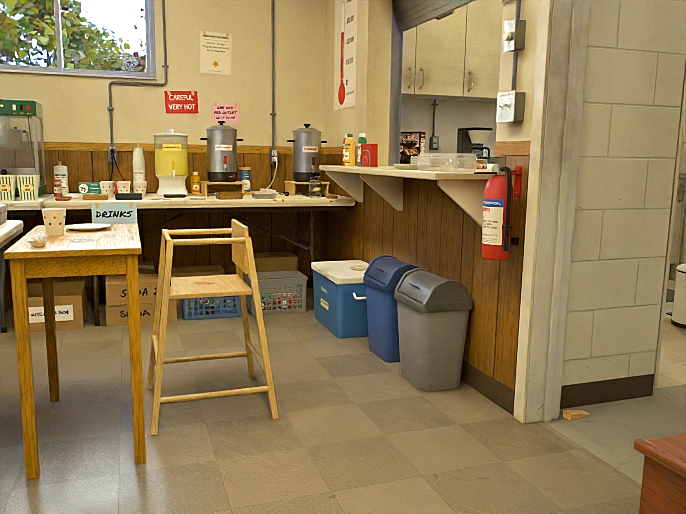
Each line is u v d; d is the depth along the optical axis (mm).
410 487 1894
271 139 4474
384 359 3051
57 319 3503
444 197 2893
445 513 1759
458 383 2715
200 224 4401
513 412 2429
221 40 4250
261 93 4398
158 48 4127
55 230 2130
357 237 4024
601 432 2296
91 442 2159
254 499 1816
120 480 1911
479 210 2502
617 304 2521
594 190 2391
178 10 4130
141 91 4134
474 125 5002
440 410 2475
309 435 2237
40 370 2864
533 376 2339
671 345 3393
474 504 1806
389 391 2668
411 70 4353
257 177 4482
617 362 2571
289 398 2576
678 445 1185
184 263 4407
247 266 2333
